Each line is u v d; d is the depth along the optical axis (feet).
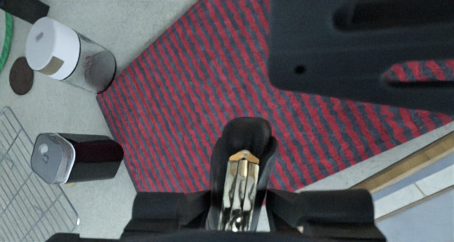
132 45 1.432
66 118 1.716
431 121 0.909
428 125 0.913
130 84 1.450
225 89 1.217
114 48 1.487
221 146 0.604
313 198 0.385
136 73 1.425
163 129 1.387
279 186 1.156
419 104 0.254
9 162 2.046
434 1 0.236
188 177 1.351
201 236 0.308
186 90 1.305
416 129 0.929
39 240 1.895
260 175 0.561
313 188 1.107
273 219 0.553
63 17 1.634
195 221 0.598
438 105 0.249
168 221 0.440
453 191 1.007
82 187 1.718
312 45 0.251
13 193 2.066
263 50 1.126
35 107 1.841
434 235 1.046
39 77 1.790
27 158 1.941
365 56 0.242
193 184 1.342
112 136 1.545
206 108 1.268
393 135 0.959
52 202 1.790
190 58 1.278
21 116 1.920
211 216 0.665
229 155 0.598
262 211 1.213
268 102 1.140
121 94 1.484
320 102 1.052
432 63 0.892
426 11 0.243
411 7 0.244
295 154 1.113
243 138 0.588
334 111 1.034
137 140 1.469
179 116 1.337
